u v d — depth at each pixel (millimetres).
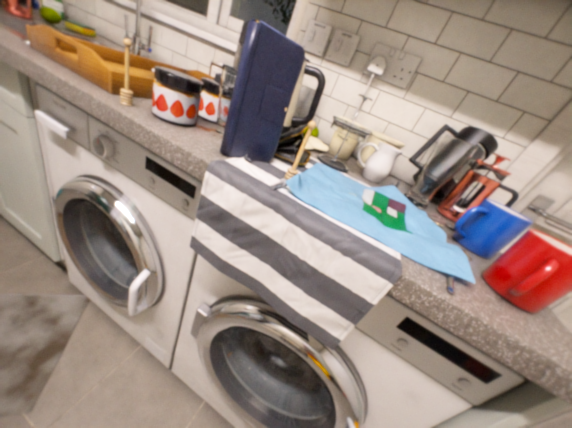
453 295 286
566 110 582
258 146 418
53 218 809
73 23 984
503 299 325
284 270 354
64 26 1021
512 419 325
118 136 519
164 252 603
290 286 358
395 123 752
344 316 336
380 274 291
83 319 895
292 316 375
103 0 1083
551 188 675
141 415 735
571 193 661
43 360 759
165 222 558
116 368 809
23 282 927
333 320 346
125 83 424
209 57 948
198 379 774
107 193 576
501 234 407
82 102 434
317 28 746
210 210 377
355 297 317
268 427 600
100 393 743
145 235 583
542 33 561
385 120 766
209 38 904
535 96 601
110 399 740
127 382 789
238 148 402
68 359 784
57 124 566
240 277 401
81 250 760
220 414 806
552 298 299
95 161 597
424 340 369
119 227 566
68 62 490
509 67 603
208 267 547
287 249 338
